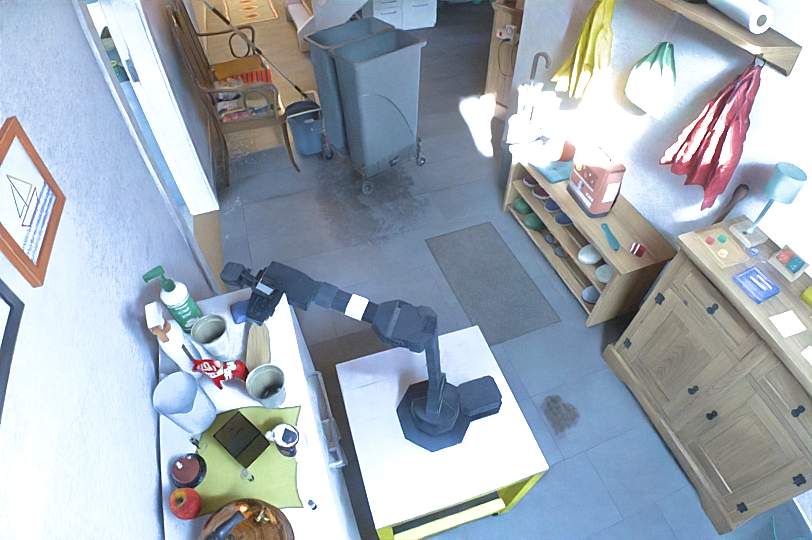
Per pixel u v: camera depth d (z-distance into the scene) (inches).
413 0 175.15
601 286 79.74
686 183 64.38
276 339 45.87
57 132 34.88
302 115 125.90
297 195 112.57
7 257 24.54
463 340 54.30
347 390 50.11
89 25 44.74
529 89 95.03
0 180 24.64
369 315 35.55
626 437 70.84
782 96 49.66
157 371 45.16
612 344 78.21
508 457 44.97
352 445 70.96
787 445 46.81
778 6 45.62
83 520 24.84
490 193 112.27
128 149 53.27
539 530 62.07
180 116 88.97
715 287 53.49
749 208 59.21
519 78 108.13
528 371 79.31
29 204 27.77
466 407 46.44
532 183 97.80
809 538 55.80
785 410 46.52
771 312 48.09
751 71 50.27
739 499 55.69
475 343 54.00
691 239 56.05
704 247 54.75
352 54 94.73
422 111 139.31
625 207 81.37
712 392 57.57
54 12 37.16
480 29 185.78
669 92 64.60
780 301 49.11
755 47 42.43
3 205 24.58
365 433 46.84
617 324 85.67
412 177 116.97
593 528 61.88
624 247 74.58
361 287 92.49
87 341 32.43
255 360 42.31
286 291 34.74
